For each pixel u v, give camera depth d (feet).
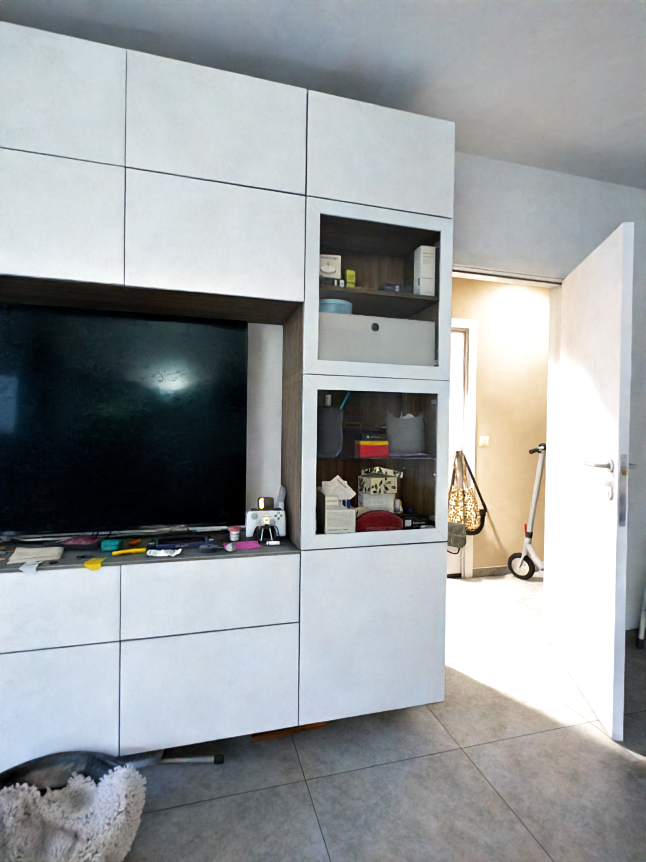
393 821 4.635
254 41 5.409
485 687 7.051
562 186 8.090
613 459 5.961
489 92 6.174
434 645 5.965
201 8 4.989
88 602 4.827
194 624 5.128
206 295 5.231
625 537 5.828
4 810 4.123
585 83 5.986
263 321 6.510
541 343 12.735
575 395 7.381
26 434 5.427
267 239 5.292
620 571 5.841
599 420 6.425
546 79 5.928
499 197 7.738
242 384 6.116
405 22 5.123
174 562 5.060
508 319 12.427
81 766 4.636
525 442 12.635
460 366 12.103
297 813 4.712
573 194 8.158
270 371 6.707
